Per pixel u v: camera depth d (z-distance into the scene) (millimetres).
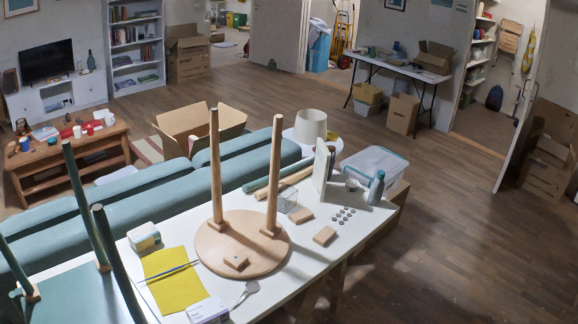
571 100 2490
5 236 906
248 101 4260
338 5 5887
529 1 3828
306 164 1562
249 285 964
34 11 3123
